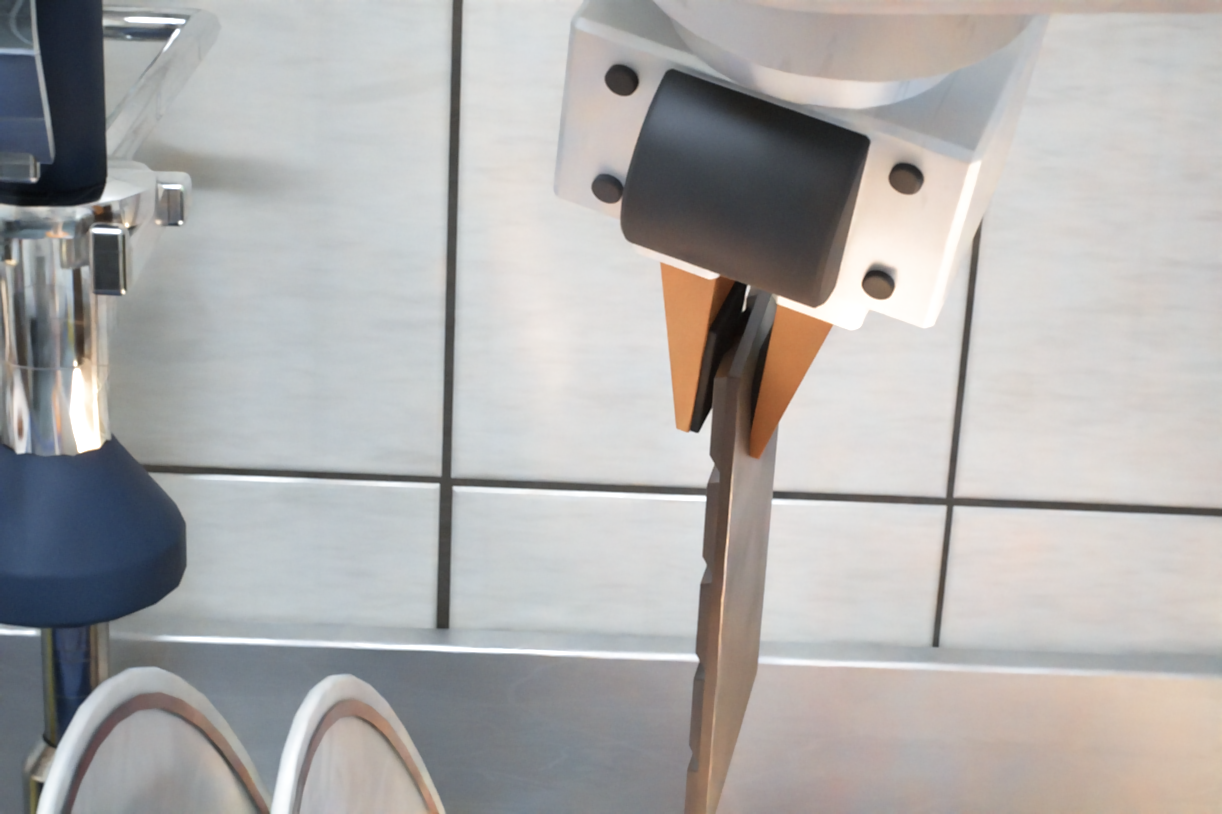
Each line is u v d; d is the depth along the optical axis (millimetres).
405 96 891
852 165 404
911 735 966
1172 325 926
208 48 774
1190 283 920
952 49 385
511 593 964
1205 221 912
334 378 931
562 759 968
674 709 961
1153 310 924
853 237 424
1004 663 959
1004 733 966
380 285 917
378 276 916
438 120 894
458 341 926
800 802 977
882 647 967
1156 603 969
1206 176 905
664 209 413
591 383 933
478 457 943
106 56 884
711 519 483
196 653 950
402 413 936
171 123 894
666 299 474
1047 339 928
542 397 934
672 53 411
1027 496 952
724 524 482
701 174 408
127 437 939
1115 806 979
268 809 699
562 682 956
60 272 559
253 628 956
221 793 667
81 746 543
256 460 943
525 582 962
